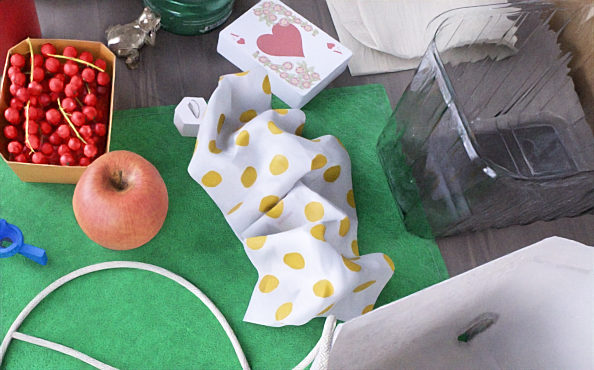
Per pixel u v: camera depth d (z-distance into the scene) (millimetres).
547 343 318
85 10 452
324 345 248
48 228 384
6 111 376
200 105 401
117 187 344
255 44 421
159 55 438
